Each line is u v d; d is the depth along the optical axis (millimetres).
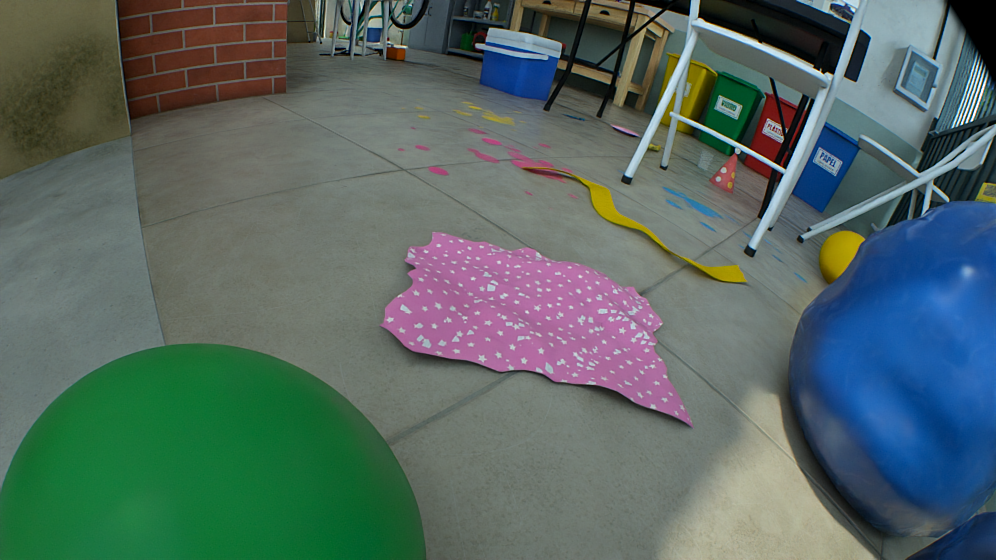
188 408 88
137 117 922
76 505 62
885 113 1345
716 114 2233
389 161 701
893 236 213
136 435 77
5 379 246
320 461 98
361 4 5499
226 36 928
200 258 410
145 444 76
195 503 73
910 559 98
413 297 368
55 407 84
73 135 675
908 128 1228
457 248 474
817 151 1719
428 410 303
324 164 657
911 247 185
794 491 273
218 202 515
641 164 1094
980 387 114
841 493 249
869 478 207
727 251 682
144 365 98
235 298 367
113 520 63
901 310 187
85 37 543
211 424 87
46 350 280
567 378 342
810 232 923
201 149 690
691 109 2390
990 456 101
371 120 940
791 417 348
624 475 279
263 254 428
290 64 1984
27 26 423
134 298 348
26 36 437
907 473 173
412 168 685
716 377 379
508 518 246
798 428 336
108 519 63
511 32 1602
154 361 101
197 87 986
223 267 402
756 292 569
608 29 2916
